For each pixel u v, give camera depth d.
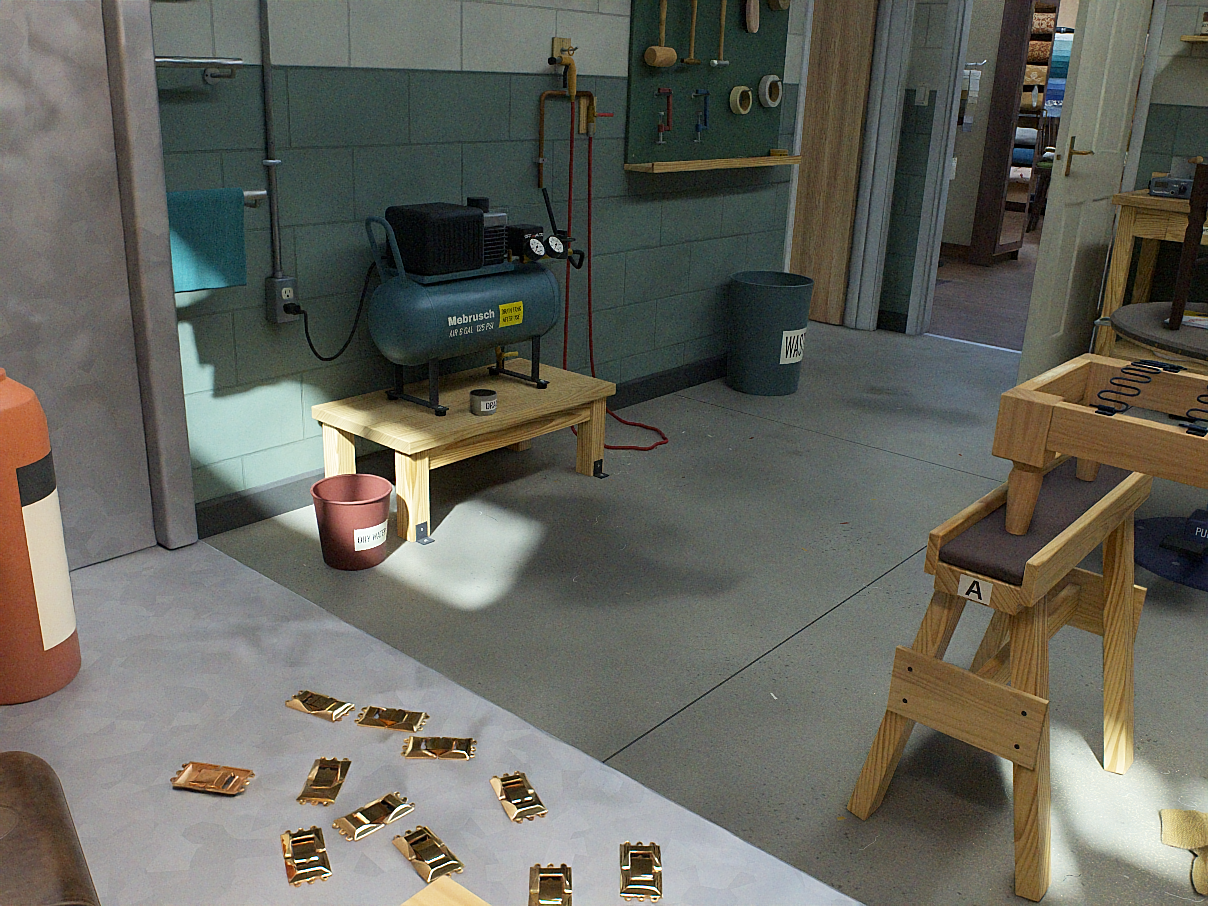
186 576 0.765
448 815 0.532
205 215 2.498
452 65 3.171
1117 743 2.040
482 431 3.016
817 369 4.882
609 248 3.922
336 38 2.854
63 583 0.612
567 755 0.584
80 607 0.715
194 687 0.631
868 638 2.539
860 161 5.607
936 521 3.238
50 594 0.601
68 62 0.675
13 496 0.570
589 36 3.571
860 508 3.313
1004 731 1.671
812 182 5.651
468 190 3.341
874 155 5.423
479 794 0.549
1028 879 1.716
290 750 0.577
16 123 0.661
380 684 0.643
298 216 2.905
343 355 3.137
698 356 4.533
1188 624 2.663
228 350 2.846
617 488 3.391
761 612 2.643
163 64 2.408
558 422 3.303
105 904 0.464
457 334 2.993
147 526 0.801
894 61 5.249
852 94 5.386
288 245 2.904
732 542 3.034
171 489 0.789
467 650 2.416
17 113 0.660
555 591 2.707
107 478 0.767
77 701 0.611
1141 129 4.691
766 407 4.287
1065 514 1.765
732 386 4.507
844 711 2.240
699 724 2.176
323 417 3.048
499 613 2.586
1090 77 4.152
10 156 0.663
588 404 3.392
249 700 0.620
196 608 0.721
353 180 3.010
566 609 2.619
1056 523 1.727
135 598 0.731
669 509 3.245
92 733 0.583
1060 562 1.620
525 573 2.796
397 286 2.916
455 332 2.982
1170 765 2.093
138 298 0.741
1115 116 4.527
